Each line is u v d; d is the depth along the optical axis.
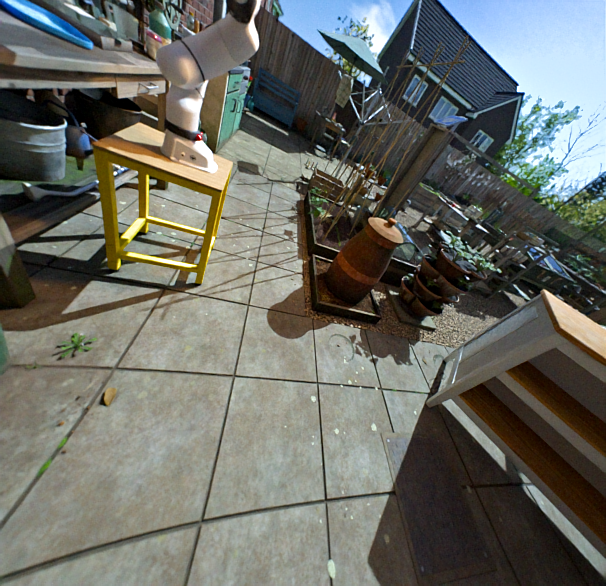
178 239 1.577
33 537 0.660
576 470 1.364
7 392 0.796
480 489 1.282
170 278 1.335
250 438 0.962
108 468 0.764
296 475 0.947
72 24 1.005
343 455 1.076
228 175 1.224
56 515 0.687
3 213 0.903
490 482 1.339
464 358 1.597
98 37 1.029
